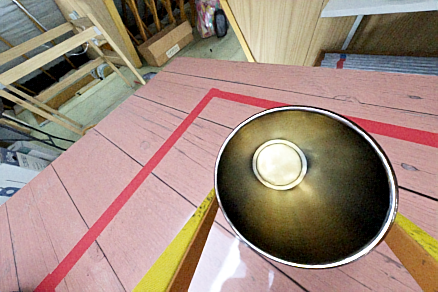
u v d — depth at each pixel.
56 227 0.308
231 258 0.208
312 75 0.384
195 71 0.553
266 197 0.136
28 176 1.230
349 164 0.073
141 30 2.356
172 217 0.261
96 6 1.890
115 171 0.358
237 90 0.424
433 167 0.211
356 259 0.055
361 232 0.058
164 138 0.383
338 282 0.171
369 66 0.759
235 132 0.076
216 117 0.381
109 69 2.985
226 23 2.542
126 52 2.483
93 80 3.212
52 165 0.434
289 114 0.071
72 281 0.241
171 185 0.298
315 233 0.077
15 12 2.135
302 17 0.863
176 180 0.302
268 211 0.109
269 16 0.949
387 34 0.737
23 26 2.331
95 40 2.631
